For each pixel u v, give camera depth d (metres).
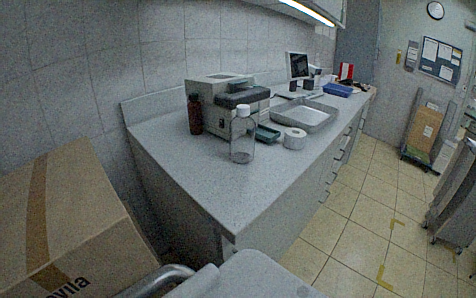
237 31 0.860
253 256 0.184
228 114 0.486
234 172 0.417
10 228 0.152
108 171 0.659
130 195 0.777
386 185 1.613
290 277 0.160
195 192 0.361
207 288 0.142
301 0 0.675
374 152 2.202
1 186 0.223
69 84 0.437
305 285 0.151
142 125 0.649
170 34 0.633
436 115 1.632
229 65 0.921
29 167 0.304
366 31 1.571
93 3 0.374
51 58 0.355
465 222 0.656
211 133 0.584
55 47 0.350
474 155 0.577
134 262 0.264
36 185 0.254
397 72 1.944
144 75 0.633
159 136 0.569
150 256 0.290
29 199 0.218
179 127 0.626
